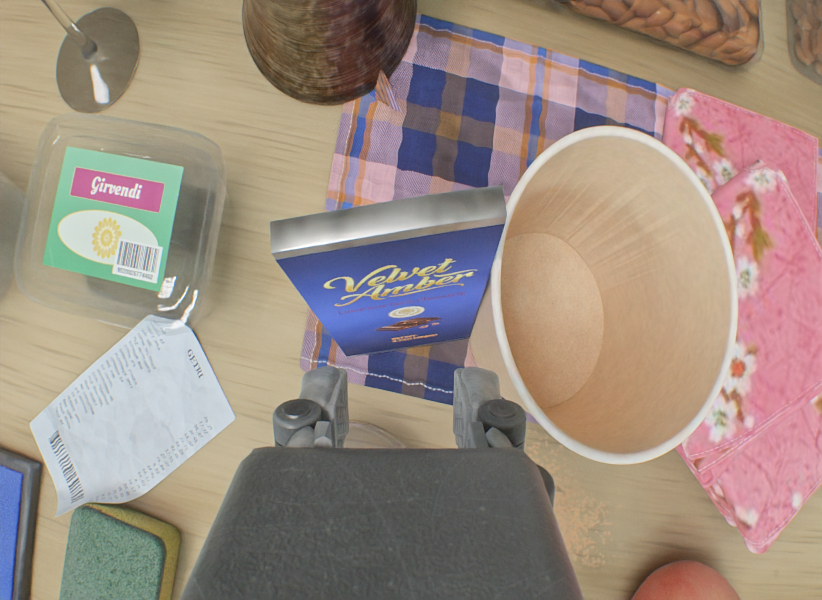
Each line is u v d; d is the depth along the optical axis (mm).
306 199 341
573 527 332
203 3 349
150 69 342
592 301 337
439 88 354
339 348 331
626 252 294
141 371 320
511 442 127
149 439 317
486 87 357
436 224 167
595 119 361
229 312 330
